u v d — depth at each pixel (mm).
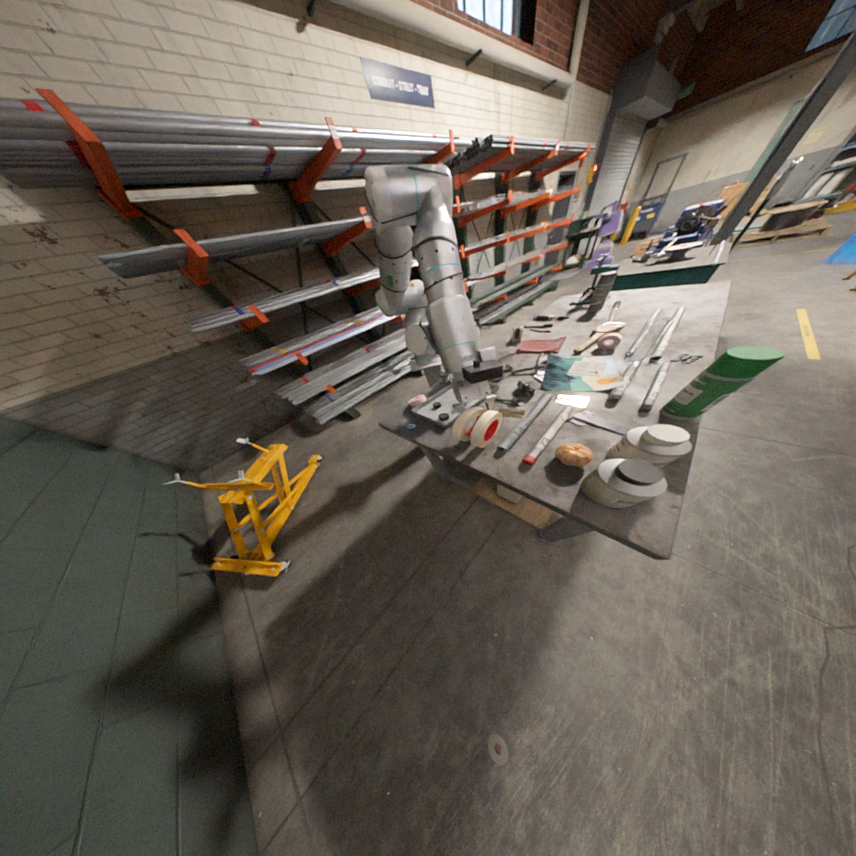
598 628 751
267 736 730
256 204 1555
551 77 2650
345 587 1029
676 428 344
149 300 1426
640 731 590
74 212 1132
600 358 740
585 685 667
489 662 747
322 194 1778
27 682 582
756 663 631
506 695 686
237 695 824
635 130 4993
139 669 731
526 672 712
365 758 654
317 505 1455
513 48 2177
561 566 908
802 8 4376
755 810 488
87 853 456
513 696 681
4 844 420
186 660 828
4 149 751
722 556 822
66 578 816
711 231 2257
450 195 440
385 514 1286
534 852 505
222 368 1851
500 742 624
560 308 1243
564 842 506
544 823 527
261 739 728
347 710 735
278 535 1339
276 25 1285
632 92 3765
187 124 883
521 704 666
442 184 424
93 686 643
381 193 409
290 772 664
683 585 786
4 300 1113
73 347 1312
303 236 1424
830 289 2116
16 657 605
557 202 4637
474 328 429
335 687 783
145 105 1132
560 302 1331
